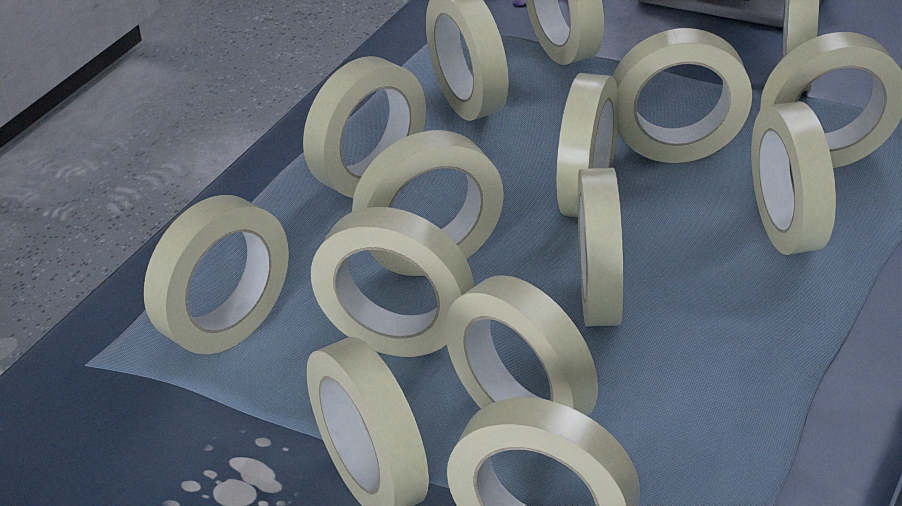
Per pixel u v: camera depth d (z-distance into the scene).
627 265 1.226
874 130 1.303
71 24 2.802
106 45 2.905
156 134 2.811
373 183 1.166
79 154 2.770
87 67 2.966
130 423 1.108
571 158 1.207
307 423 1.097
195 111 2.869
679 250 1.238
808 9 1.343
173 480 1.060
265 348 1.166
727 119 1.315
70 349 1.181
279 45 3.054
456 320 1.060
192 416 1.110
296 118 1.435
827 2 1.553
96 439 1.097
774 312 1.169
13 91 2.706
